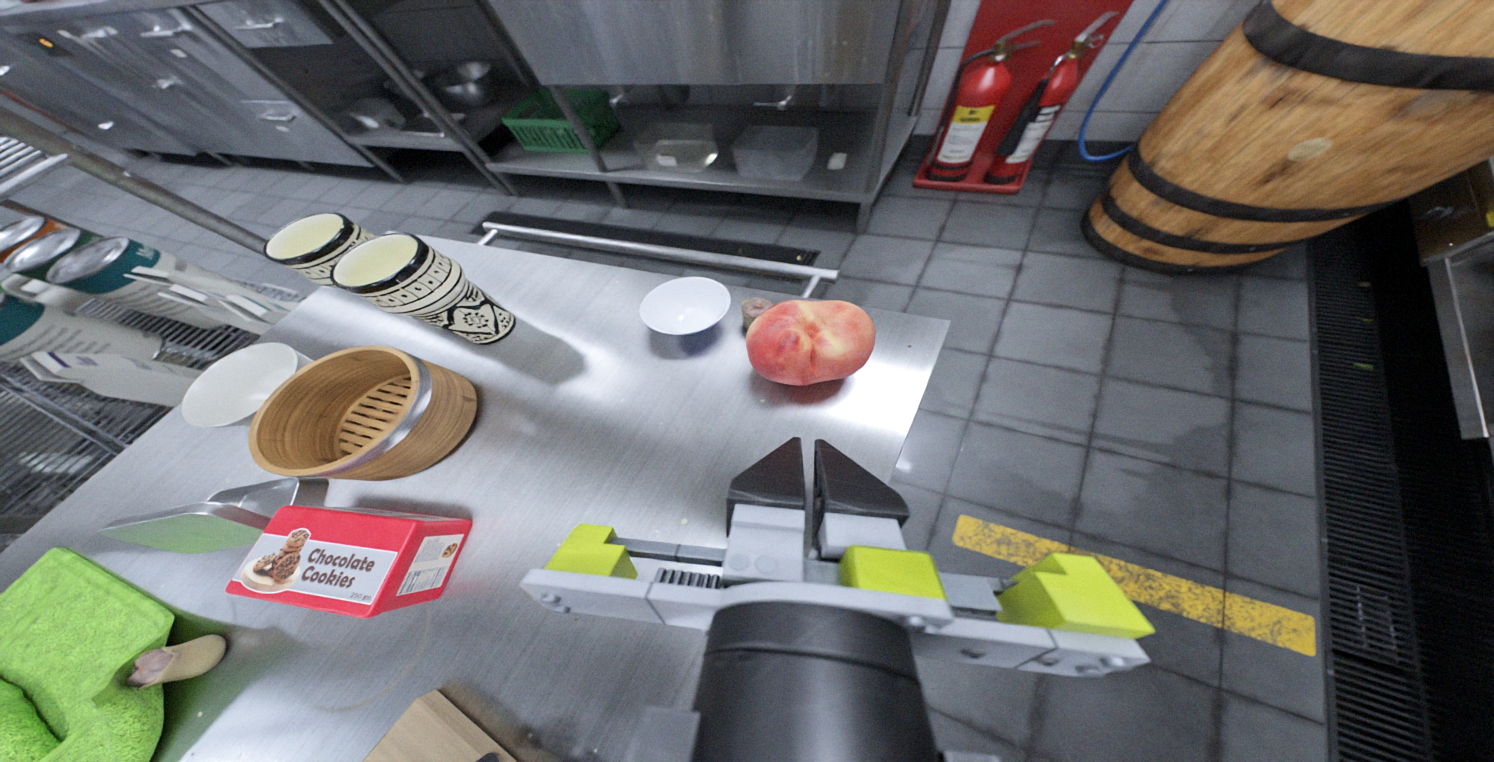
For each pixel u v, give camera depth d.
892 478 1.007
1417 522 0.803
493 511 0.296
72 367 0.521
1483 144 0.695
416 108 1.894
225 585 0.302
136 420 1.094
